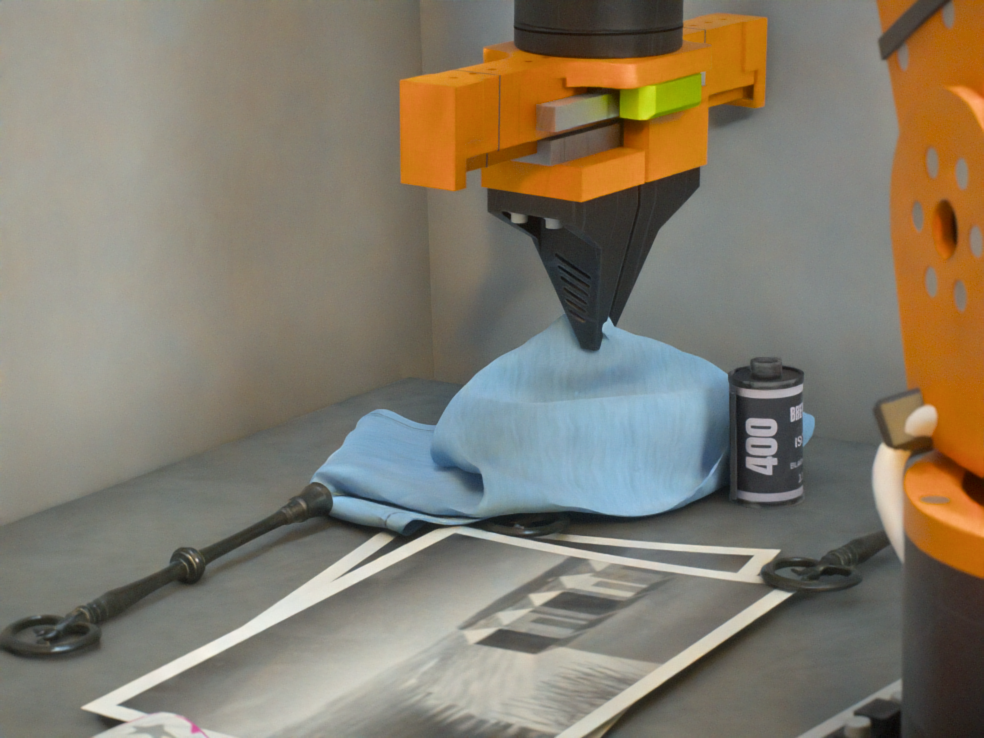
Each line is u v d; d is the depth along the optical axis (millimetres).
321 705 669
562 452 834
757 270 941
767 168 930
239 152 926
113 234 876
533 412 845
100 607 742
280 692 678
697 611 727
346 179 979
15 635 738
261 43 929
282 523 810
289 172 951
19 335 845
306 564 792
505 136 792
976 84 495
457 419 853
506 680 681
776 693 674
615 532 814
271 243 947
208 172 913
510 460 833
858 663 694
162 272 899
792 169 924
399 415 936
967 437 502
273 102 938
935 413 516
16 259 840
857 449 897
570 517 831
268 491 871
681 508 836
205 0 902
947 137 498
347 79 973
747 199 937
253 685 683
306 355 971
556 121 797
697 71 839
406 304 1020
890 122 897
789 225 929
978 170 486
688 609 729
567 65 810
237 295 934
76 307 865
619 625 720
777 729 650
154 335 899
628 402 844
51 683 699
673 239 960
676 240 959
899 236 526
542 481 824
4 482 847
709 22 898
